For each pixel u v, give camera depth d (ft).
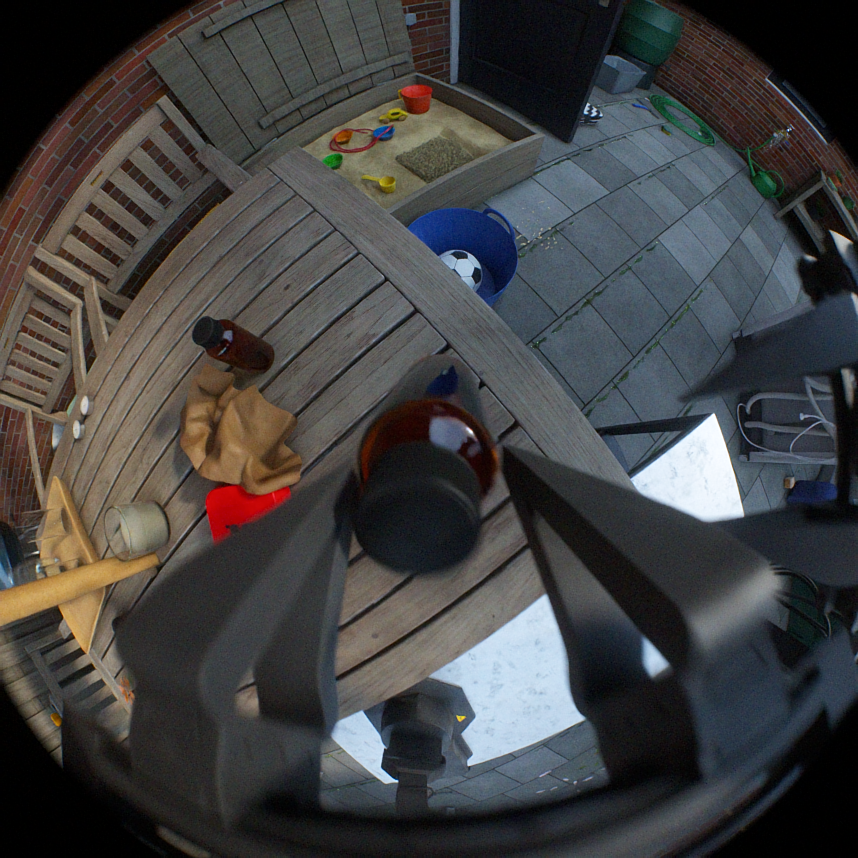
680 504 1.625
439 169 3.360
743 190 3.669
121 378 1.298
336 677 1.277
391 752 1.195
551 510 0.219
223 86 1.616
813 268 0.179
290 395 1.268
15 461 2.424
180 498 1.270
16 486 2.589
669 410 3.624
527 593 1.226
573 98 2.757
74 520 1.196
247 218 1.300
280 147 3.076
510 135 3.192
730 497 1.614
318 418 1.263
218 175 1.632
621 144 3.739
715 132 3.723
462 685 1.626
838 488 0.186
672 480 1.630
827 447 1.818
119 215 1.515
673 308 3.653
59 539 1.275
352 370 1.264
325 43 1.776
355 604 1.241
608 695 0.172
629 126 3.750
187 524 1.266
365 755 1.620
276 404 1.268
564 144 3.753
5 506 2.257
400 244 1.273
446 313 1.260
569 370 3.665
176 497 1.271
